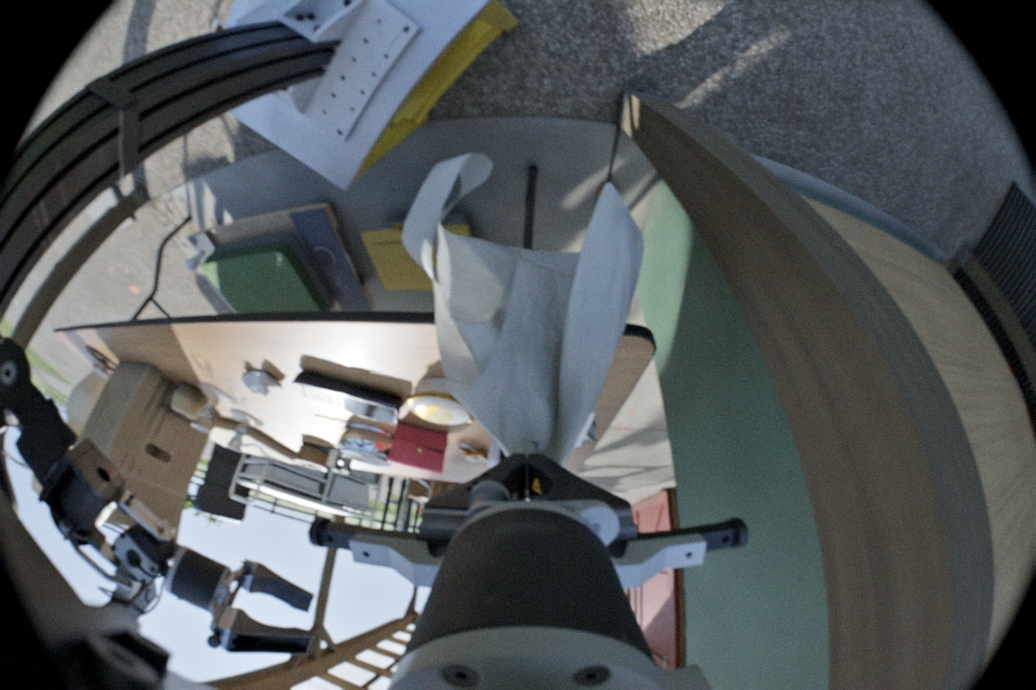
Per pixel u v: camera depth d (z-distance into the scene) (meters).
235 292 0.908
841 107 0.433
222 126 0.578
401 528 1.666
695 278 0.598
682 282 0.660
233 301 0.952
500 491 0.109
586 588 0.052
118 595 0.110
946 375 0.275
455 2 0.208
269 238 0.800
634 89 0.573
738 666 0.292
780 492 0.322
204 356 0.390
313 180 0.801
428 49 0.256
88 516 0.101
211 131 0.579
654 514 4.379
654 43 0.467
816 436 0.156
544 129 0.690
